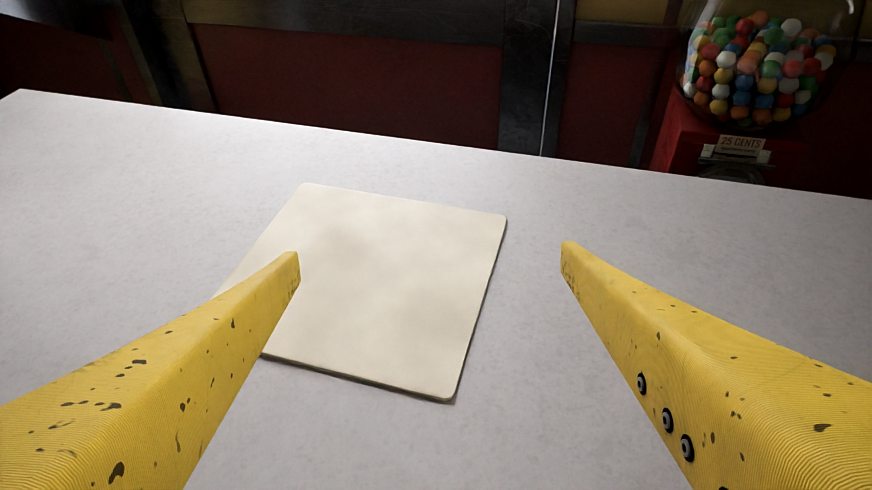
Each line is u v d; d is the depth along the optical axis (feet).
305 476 1.344
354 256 1.893
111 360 0.261
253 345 0.362
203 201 2.169
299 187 2.196
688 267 1.826
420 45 3.754
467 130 4.107
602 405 1.461
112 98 4.562
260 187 2.226
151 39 4.191
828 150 3.357
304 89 4.230
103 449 0.200
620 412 1.445
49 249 1.986
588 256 0.428
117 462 0.206
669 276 1.798
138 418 0.223
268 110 4.452
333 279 1.815
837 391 0.207
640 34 3.161
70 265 1.921
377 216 2.048
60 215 2.130
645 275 1.805
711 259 1.850
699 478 0.239
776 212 2.018
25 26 4.289
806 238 1.912
